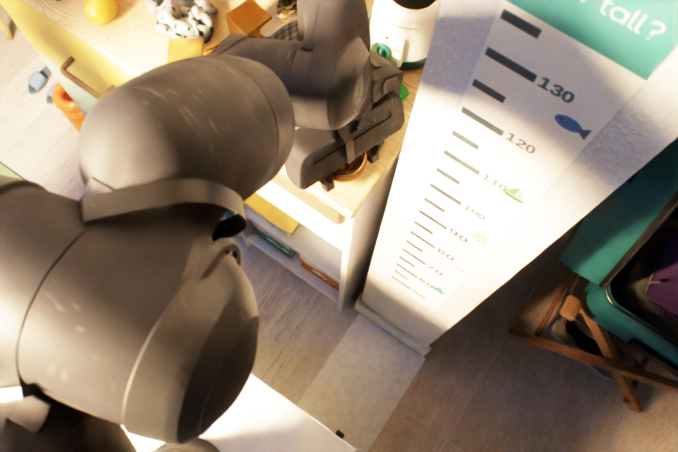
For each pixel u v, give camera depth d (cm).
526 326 174.3
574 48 45.1
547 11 43.8
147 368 28.5
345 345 170.6
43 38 118.9
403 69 98.7
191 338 29.1
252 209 145.3
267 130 38.9
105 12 97.8
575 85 48.2
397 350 170.5
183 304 29.7
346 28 62.9
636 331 115.2
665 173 76.7
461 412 165.4
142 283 29.9
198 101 33.7
